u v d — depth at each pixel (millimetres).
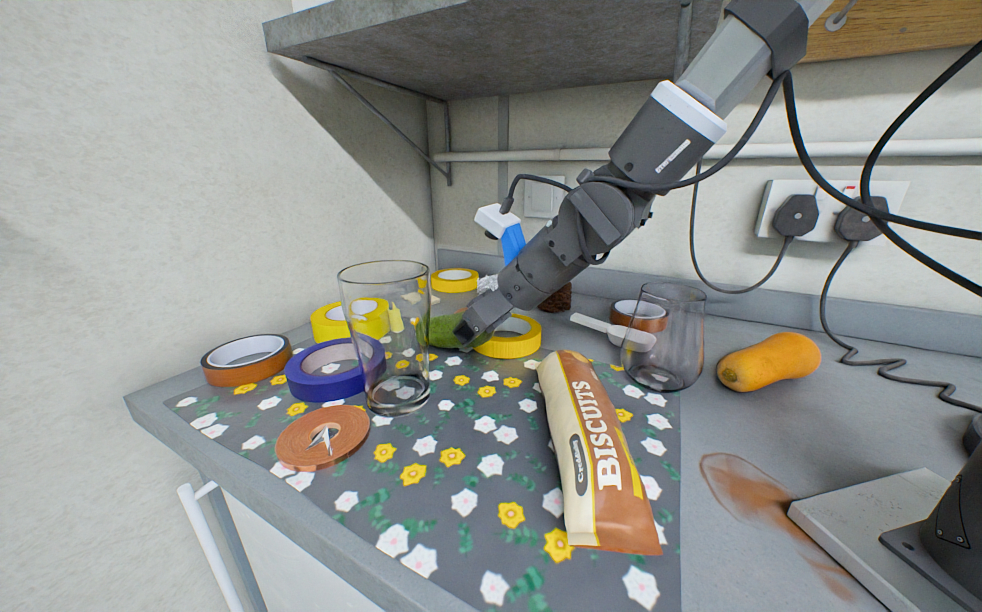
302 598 432
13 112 305
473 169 769
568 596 205
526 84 601
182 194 419
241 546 519
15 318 324
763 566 222
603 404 279
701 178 231
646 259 658
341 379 374
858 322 527
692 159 234
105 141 356
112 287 378
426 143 796
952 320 479
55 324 346
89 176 350
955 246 469
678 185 236
